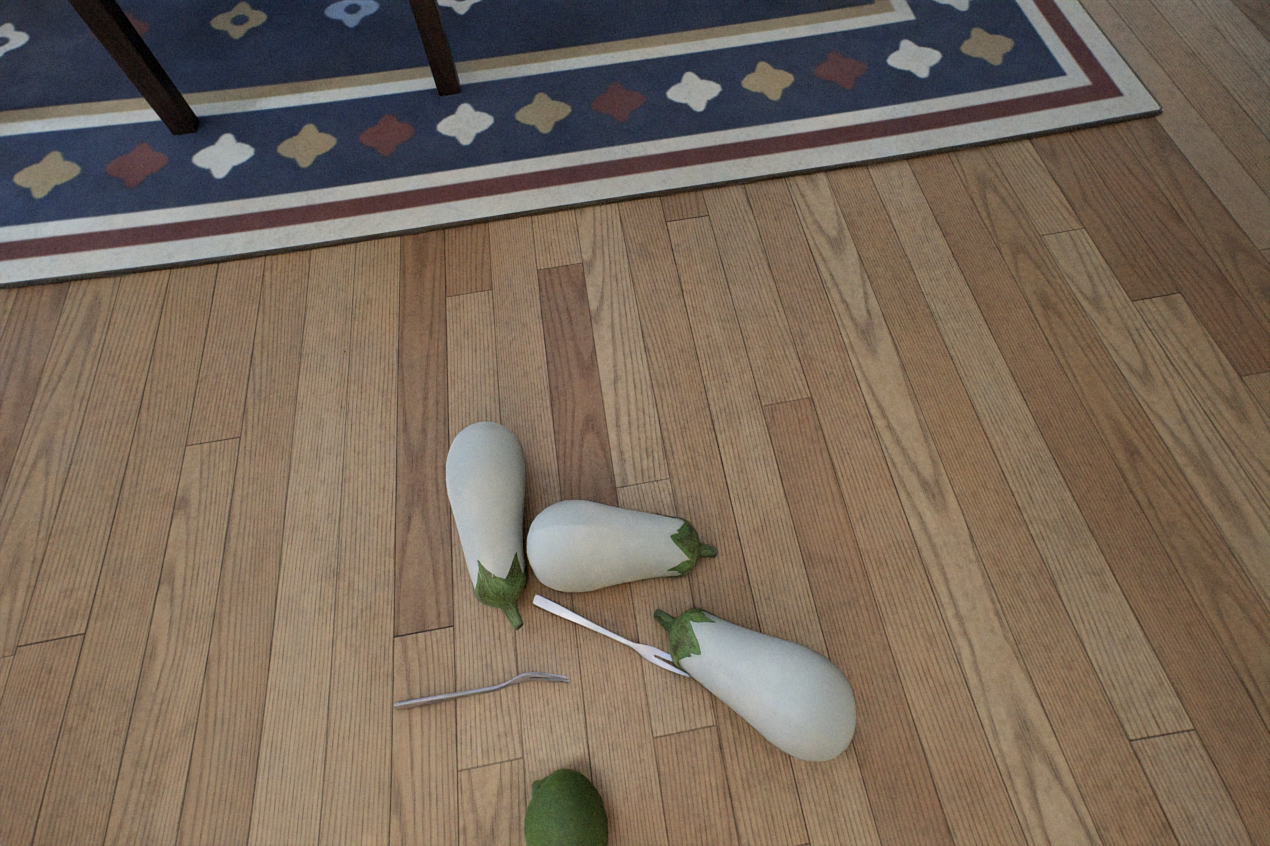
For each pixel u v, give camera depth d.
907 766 0.438
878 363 0.583
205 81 0.774
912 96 0.735
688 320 0.609
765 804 0.430
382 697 0.465
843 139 0.707
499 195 0.681
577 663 0.473
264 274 0.647
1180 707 0.452
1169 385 0.565
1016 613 0.481
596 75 0.766
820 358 0.587
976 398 0.564
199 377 0.593
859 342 0.593
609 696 0.462
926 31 0.787
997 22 0.789
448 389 0.581
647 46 0.789
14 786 0.448
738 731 0.450
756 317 0.609
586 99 0.747
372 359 0.598
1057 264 0.628
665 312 0.614
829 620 0.482
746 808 0.429
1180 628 0.475
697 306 0.616
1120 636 0.473
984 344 0.589
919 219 0.659
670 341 0.599
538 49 0.791
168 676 0.476
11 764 0.454
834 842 0.419
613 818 0.428
